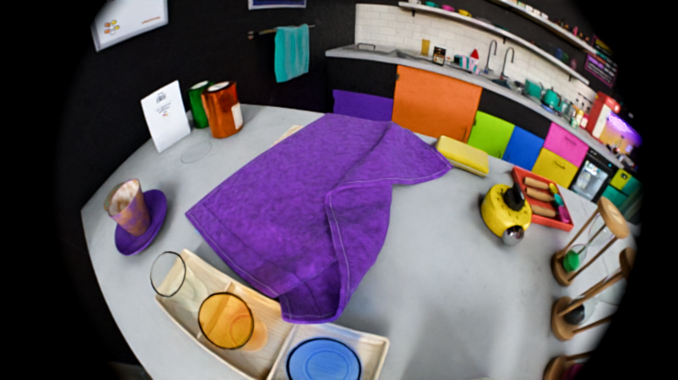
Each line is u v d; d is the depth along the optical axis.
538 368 0.090
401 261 0.227
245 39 0.682
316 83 1.376
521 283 0.186
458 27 1.281
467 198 0.300
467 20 1.097
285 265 0.207
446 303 0.186
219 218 0.257
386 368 0.140
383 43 1.659
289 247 0.230
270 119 0.476
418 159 0.362
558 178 1.122
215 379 0.110
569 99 1.048
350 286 0.179
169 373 0.094
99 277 0.138
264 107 0.533
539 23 0.799
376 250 0.222
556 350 0.096
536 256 0.210
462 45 1.378
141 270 0.178
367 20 1.552
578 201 0.289
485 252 0.228
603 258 0.162
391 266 0.223
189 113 0.555
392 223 0.267
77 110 0.169
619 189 0.770
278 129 0.438
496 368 0.113
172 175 0.326
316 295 0.191
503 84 1.143
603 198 0.115
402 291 0.201
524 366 0.101
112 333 0.253
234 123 0.415
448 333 0.160
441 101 1.287
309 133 0.416
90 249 0.163
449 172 0.345
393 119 1.516
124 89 0.297
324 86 1.498
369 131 0.427
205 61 0.557
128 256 0.186
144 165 0.353
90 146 0.235
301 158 0.355
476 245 0.238
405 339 0.161
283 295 0.187
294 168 0.335
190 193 0.294
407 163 0.350
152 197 0.264
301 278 0.191
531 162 1.204
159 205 0.255
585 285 0.143
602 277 0.136
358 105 1.548
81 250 0.213
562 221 0.232
